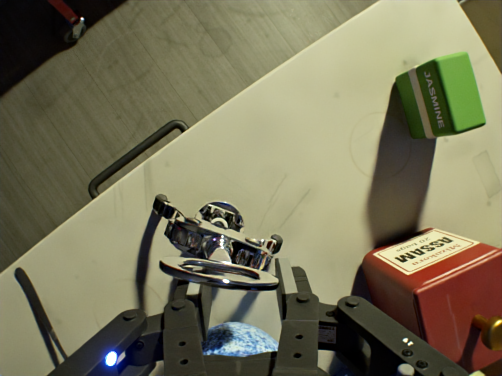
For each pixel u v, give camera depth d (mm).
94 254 304
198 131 305
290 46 1115
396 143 320
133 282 309
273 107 309
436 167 325
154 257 309
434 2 314
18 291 300
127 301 310
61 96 1065
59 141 1075
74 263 303
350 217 321
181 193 307
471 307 226
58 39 1050
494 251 232
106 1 1055
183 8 1078
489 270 225
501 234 337
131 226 305
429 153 324
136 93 1085
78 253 303
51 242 300
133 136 1094
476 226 334
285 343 113
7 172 1066
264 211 314
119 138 1091
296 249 319
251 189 312
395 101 317
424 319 223
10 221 1077
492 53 433
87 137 1082
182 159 305
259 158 311
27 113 1059
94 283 306
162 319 145
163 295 312
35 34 1042
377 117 317
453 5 316
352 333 136
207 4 1083
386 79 315
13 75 1045
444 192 328
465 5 422
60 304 305
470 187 330
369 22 310
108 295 308
